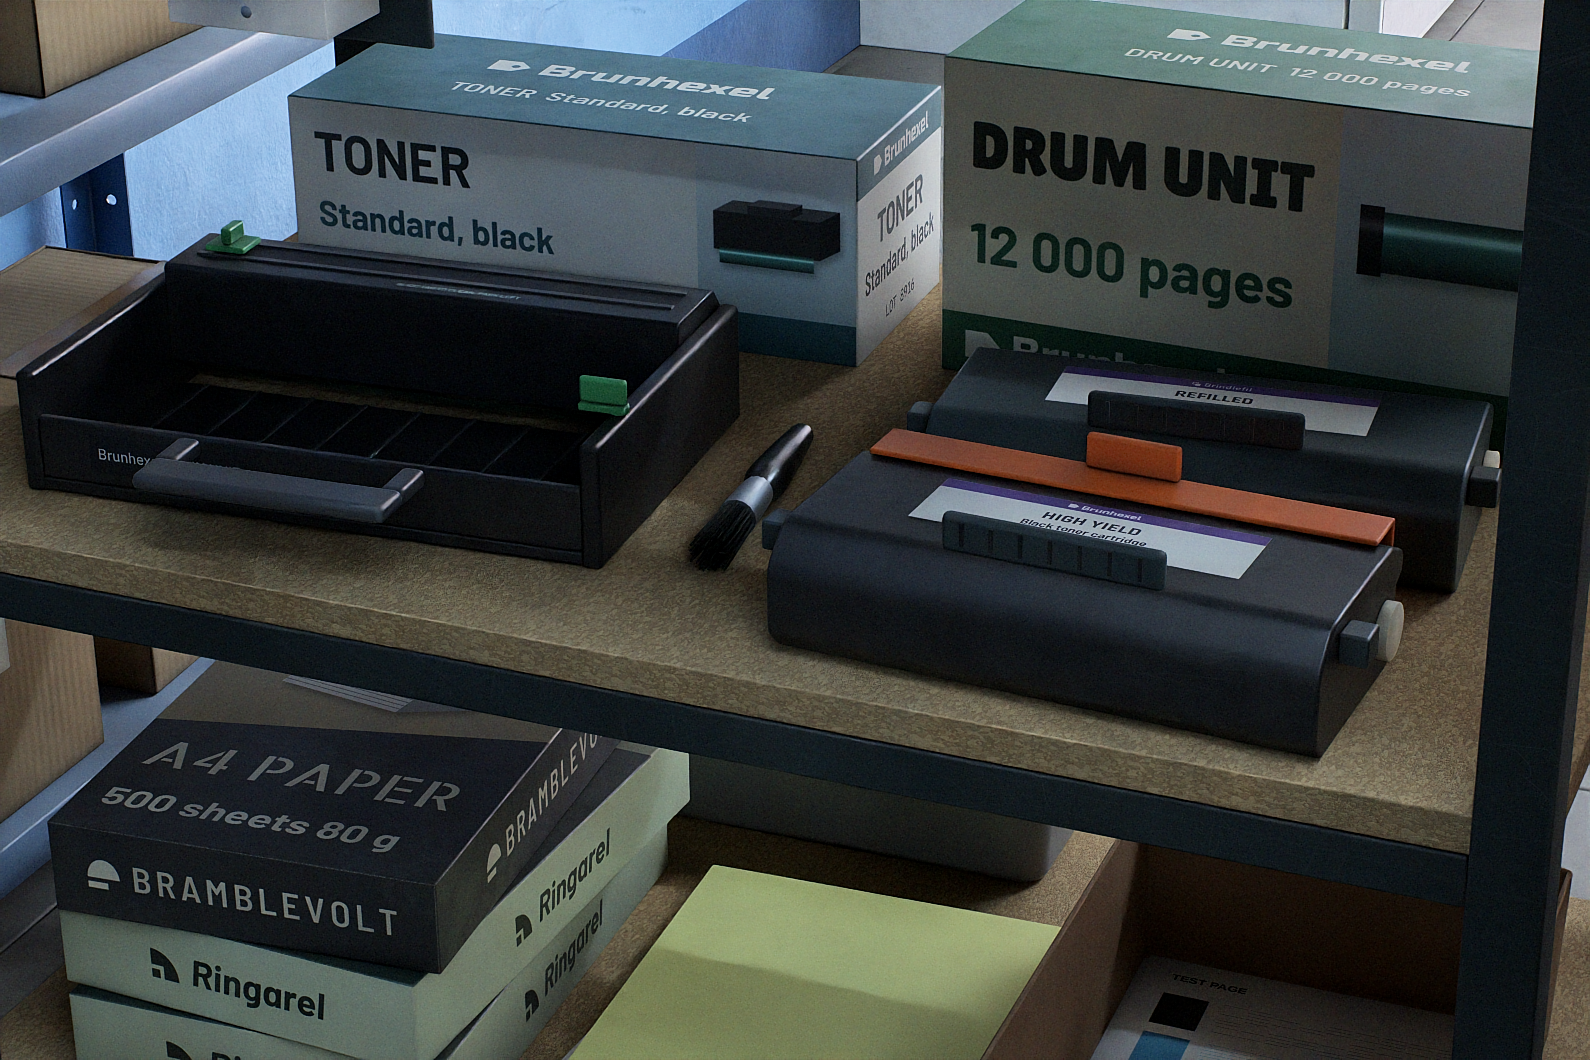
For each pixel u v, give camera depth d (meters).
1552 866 1.310
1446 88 1.610
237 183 2.673
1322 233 1.618
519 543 1.529
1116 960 1.768
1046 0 1.757
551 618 1.476
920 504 1.443
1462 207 1.582
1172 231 1.652
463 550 1.542
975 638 1.392
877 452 1.491
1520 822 1.299
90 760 2.045
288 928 1.645
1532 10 4.005
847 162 1.695
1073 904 1.881
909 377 1.729
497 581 1.511
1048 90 1.651
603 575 1.516
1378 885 1.339
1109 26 1.712
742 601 1.490
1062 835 1.918
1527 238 1.205
